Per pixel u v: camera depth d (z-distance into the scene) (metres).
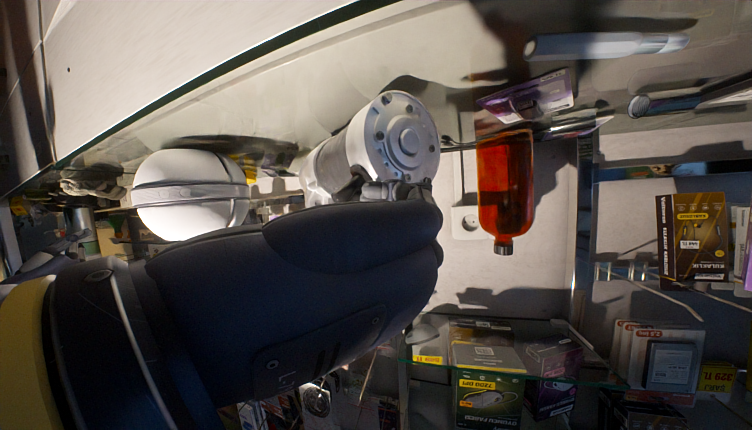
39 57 0.243
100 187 0.357
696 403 0.356
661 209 0.289
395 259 0.066
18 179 0.362
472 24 0.107
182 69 0.138
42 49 0.241
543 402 0.354
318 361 0.050
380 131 0.150
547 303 0.438
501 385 0.339
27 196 0.412
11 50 0.300
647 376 0.296
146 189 0.212
